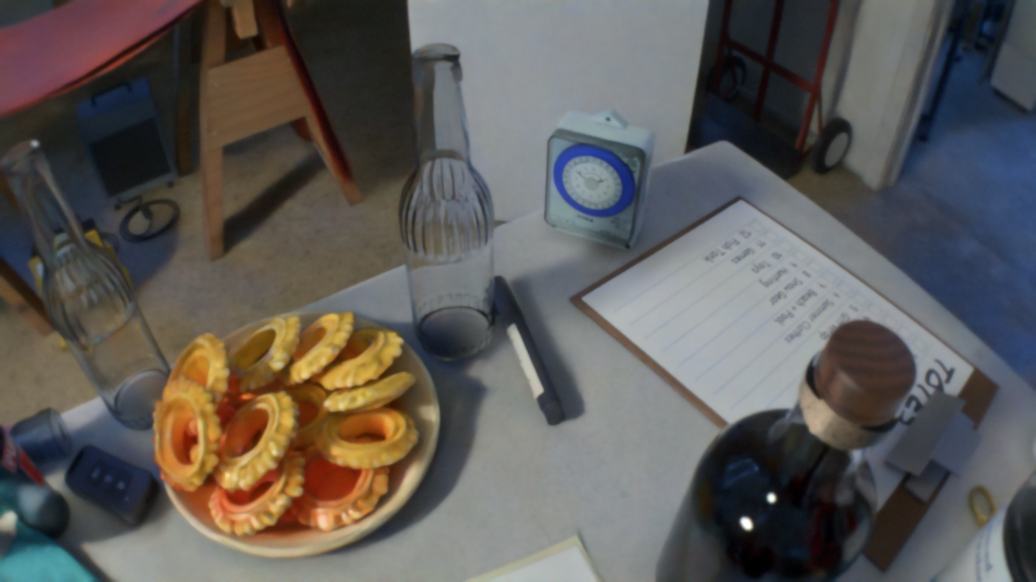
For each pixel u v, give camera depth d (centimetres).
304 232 176.0
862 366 21.6
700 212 61.8
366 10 290.9
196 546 38.3
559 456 43.7
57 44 131.1
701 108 223.1
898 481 40.3
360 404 40.3
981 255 170.1
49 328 148.5
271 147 207.0
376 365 43.5
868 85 178.4
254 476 36.7
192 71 254.4
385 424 42.8
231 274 164.8
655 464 43.0
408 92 230.0
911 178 197.6
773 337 50.2
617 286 54.2
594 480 42.3
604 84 137.1
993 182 199.6
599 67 134.5
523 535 39.6
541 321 52.2
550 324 52.0
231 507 37.3
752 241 58.3
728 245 57.8
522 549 39.0
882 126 178.9
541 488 42.0
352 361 44.3
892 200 188.1
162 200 188.1
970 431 40.7
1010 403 44.7
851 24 173.8
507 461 43.5
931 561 36.0
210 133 145.1
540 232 59.7
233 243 173.5
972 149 215.5
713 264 56.1
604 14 125.8
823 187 191.4
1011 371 47.1
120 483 39.3
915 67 159.3
